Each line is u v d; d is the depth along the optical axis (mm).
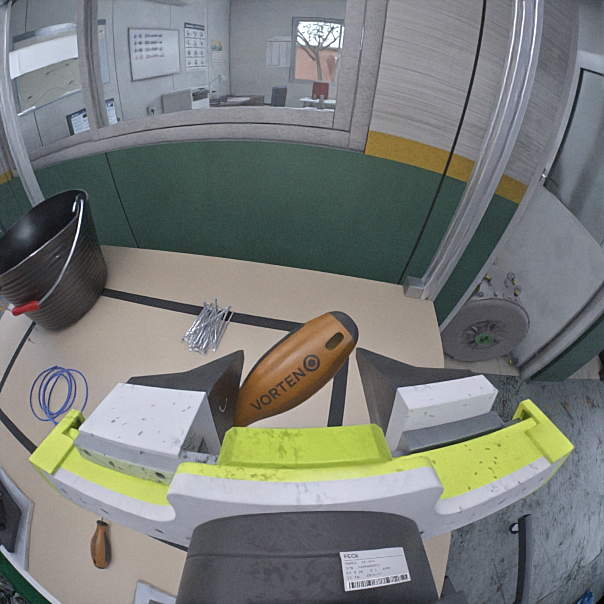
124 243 881
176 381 87
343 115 473
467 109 362
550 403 1040
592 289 673
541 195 1055
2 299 1321
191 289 549
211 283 564
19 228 391
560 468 728
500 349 1086
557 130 301
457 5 182
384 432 86
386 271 760
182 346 455
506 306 899
